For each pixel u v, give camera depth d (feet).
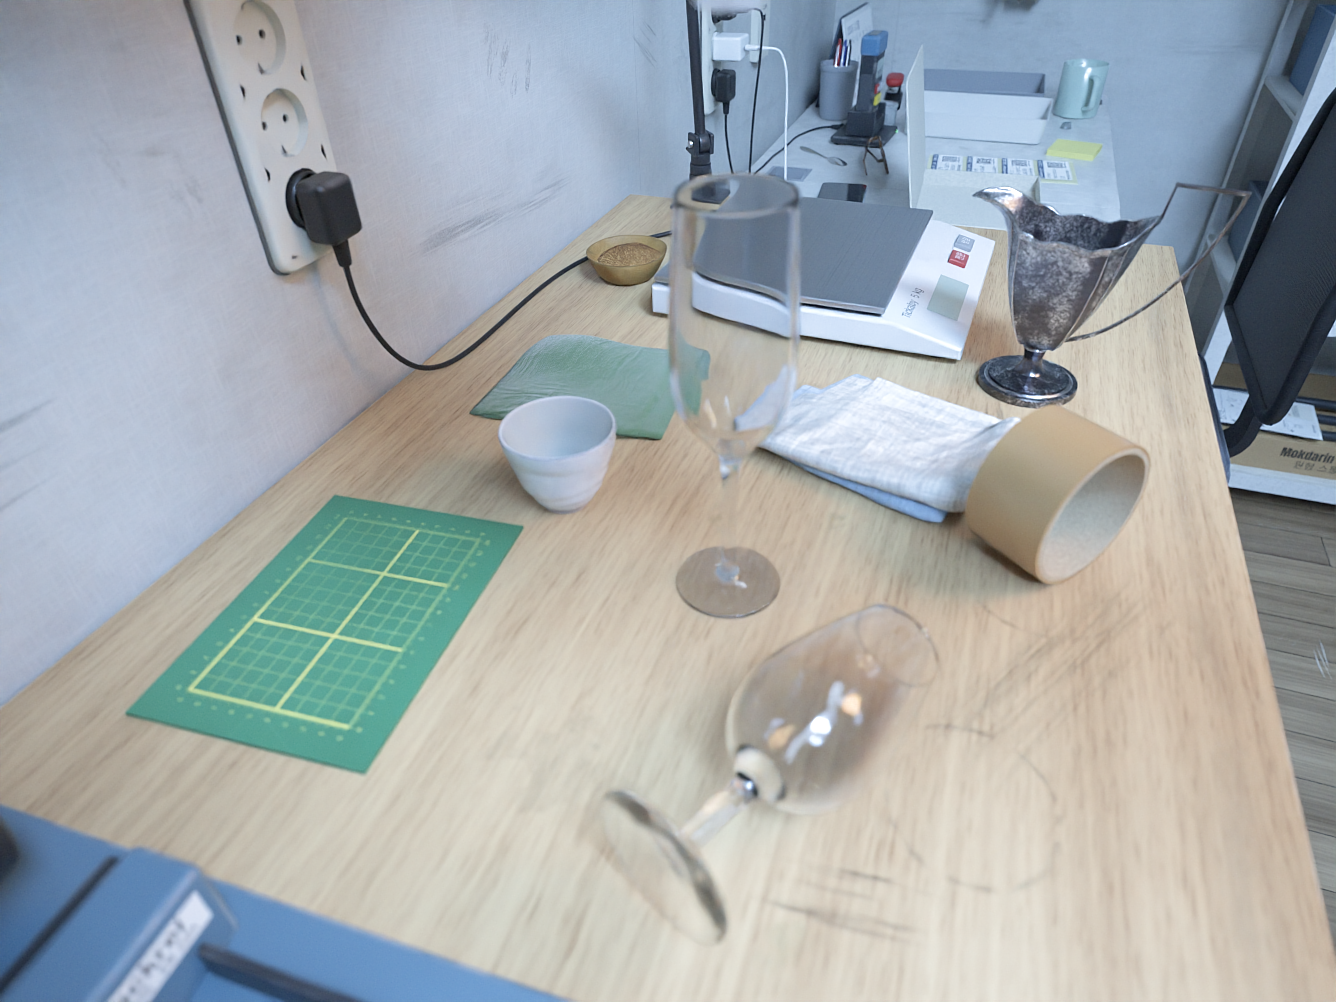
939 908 1.084
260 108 1.660
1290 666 4.929
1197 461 1.828
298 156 1.773
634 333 2.383
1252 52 5.591
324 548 1.668
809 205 2.789
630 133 3.363
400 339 2.262
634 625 1.492
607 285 2.648
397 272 2.196
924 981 1.015
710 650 1.440
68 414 1.455
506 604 1.542
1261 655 1.398
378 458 1.926
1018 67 6.105
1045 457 1.410
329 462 1.919
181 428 1.674
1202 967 1.019
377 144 2.034
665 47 3.518
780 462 1.869
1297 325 3.754
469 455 1.925
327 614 1.522
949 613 1.493
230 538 1.714
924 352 2.186
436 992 0.965
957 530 1.670
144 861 0.946
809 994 1.007
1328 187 3.821
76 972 0.854
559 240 2.986
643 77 3.374
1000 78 5.978
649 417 2.009
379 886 1.128
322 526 1.723
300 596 1.562
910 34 6.226
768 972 1.028
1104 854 1.134
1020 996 0.999
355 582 1.587
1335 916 3.798
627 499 1.779
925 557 1.610
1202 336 6.704
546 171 2.807
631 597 1.547
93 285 1.451
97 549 1.556
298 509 1.784
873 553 1.624
